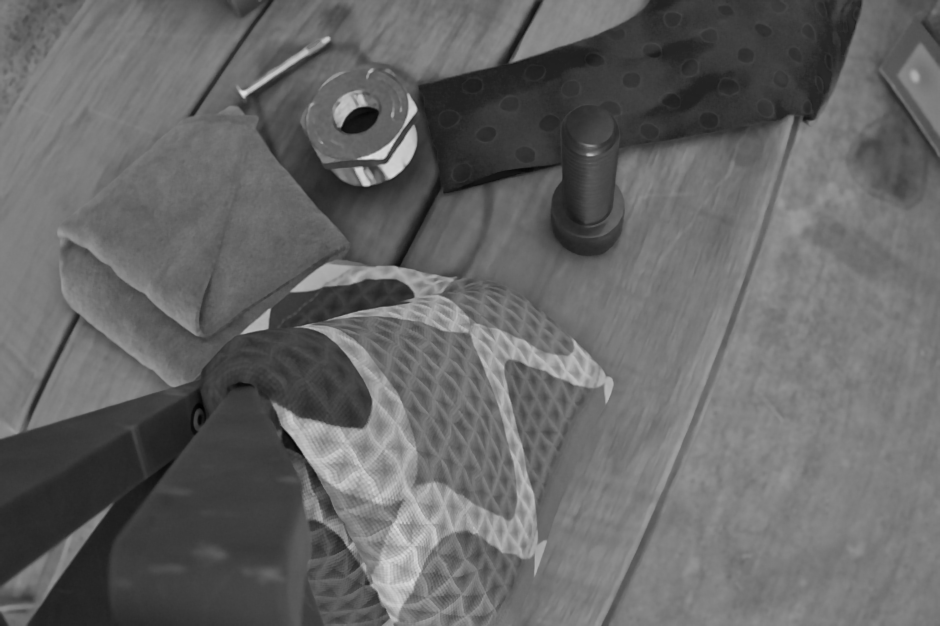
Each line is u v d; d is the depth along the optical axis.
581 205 0.271
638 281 0.297
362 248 0.317
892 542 0.992
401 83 0.340
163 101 0.358
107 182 0.347
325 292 0.300
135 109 0.359
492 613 0.189
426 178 0.323
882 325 1.098
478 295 0.251
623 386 0.286
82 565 0.109
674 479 0.307
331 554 0.165
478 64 0.338
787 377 1.096
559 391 0.256
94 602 0.104
